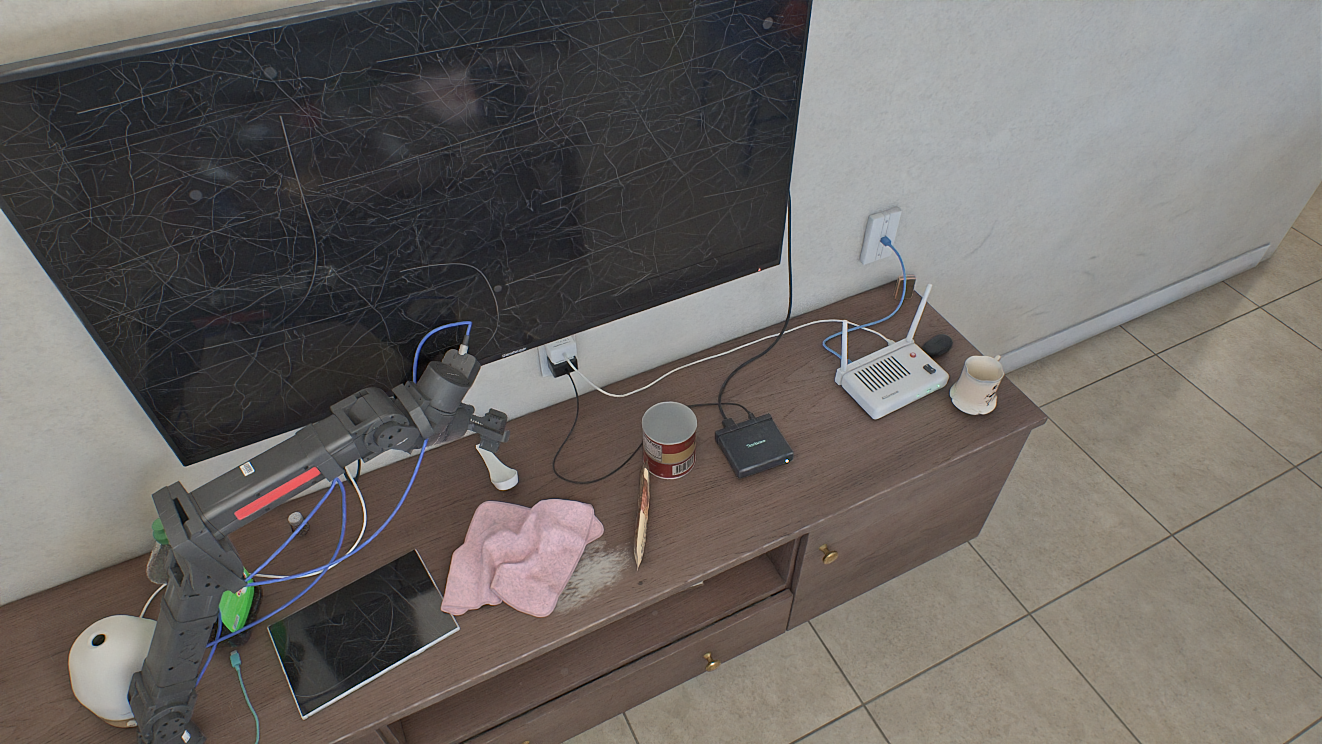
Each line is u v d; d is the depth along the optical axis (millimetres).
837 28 1296
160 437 1232
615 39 1010
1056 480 2124
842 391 1599
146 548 1364
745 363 1643
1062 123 1722
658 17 1017
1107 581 1928
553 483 1457
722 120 1168
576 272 1234
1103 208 2027
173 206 903
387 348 1168
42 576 1304
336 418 1031
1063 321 2340
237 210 939
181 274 959
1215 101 1934
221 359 1058
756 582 1599
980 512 1771
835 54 1329
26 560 1270
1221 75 1873
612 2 977
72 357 1087
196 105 846
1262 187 2350
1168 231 2266
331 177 964
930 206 1707
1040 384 2349
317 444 998
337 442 1008
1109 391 2329
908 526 1634
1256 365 2395
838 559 1583
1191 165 2082
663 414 1432
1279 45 1899
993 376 1541
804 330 1714
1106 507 2067
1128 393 2324
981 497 1712
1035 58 1550
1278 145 2224
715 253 1342
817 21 1270
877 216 1634
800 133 1408
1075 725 1705
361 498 1369
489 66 961
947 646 1824
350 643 1249
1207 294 2604
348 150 951
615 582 1325
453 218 1076
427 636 1256
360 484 1457
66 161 826
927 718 1718
